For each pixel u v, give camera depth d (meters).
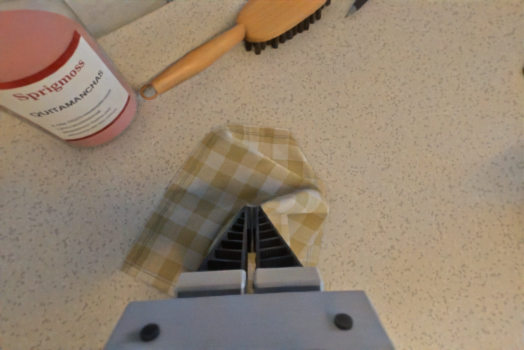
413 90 0.353
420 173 0.331
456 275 0.307
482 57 0.364
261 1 0.330
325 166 0.330
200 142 0.330
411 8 0.377
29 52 0.242
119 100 0.294
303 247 0.302
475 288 0.305
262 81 0.351
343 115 0.344
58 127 0.271
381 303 0.299
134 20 0.390
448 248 0.313
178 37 0.361
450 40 0.368
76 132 0.285
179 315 0.111
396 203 0.322
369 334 0.101
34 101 0.235
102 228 0.308
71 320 0.289
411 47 0.366
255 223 0.190
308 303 0.114
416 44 0.367
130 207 0.314
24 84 0.220
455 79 0.357
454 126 0.344
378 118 0.344
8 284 0.296
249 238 0.187
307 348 0.097
